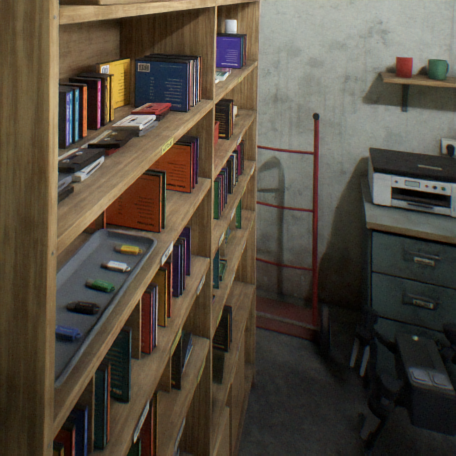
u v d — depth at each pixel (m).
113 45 1.508
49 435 0.655
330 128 2.960
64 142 1.004
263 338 2.725
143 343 1.121
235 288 2.340
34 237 0.634
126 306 0.898
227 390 1.781
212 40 1.454
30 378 0.646
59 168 0.846
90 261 1.030
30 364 0.645
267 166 3.091
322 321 2.582
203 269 1.439
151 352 1.124
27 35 0.620
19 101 0.630
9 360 0.655
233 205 1.854
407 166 2.524
